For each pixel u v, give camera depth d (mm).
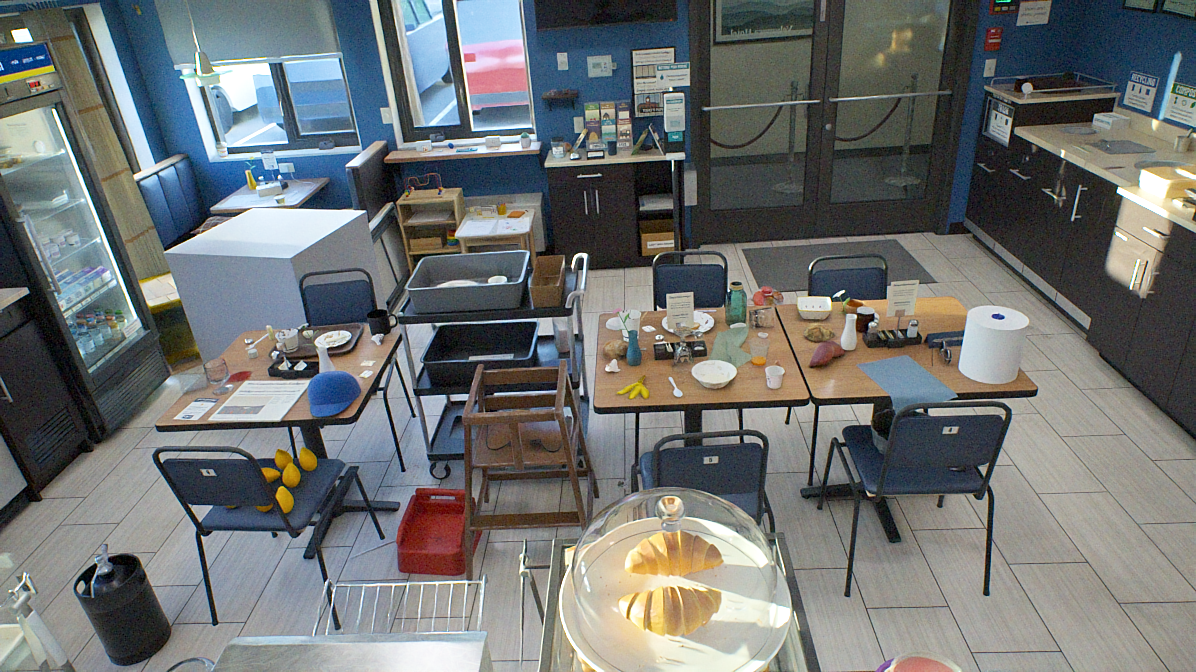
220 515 2741
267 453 3871
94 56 5221
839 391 2635
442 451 3515
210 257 3802
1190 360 3304
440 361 3292
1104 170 3944
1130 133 4515
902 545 2983
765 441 2289
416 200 5317
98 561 2637
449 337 3634
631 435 3776
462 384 3349
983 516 3093
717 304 3635
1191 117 4138
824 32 5258
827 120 5533
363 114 5566
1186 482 3185
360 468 3698
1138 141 4356
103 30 5161
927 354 2813
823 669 2514
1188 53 4148
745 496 2622
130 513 3519
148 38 5377
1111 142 4361
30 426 3589
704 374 2786
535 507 3345
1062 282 4404
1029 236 4751
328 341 3243
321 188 5800
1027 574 2808
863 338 2926
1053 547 2917
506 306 3172
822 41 5285
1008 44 5180
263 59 5373
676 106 4705
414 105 5679
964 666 2486
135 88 5415
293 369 3054
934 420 2362
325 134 5807
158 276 4974
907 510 3156
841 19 5216
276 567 3131
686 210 5811
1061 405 3735
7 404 3466
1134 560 2831
